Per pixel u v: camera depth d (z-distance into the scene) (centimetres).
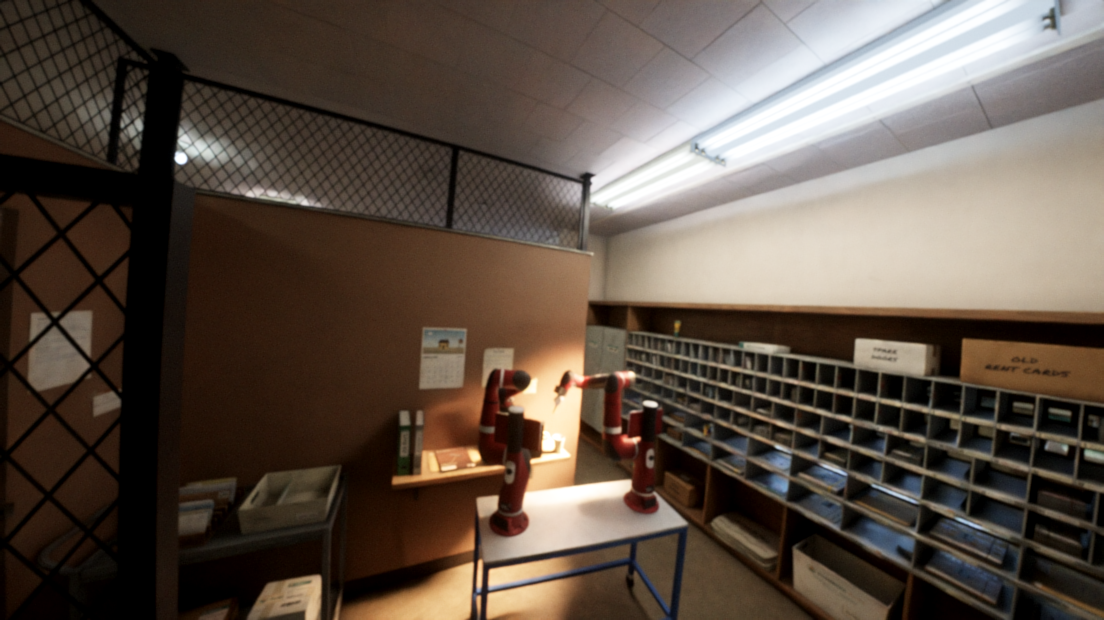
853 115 144.8
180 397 32.9
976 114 133.5
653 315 372.4
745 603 185.4
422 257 187.0
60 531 101.0
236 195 150.1
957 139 152.7
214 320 143.9
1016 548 132.1
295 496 144.0
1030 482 114.3
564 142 198.2
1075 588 109.4
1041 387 114.6
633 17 106.6
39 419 27.7
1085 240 118.3
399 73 142.9
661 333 358.6
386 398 180.4
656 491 298.6
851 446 167.0
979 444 137.0
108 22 108.4
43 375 94.2
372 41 124.4
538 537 139.7
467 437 203.1
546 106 162.4
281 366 156.9
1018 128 134.9
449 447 197.9
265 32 121.0
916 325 170.6
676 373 288.0
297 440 160.8
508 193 300.0
